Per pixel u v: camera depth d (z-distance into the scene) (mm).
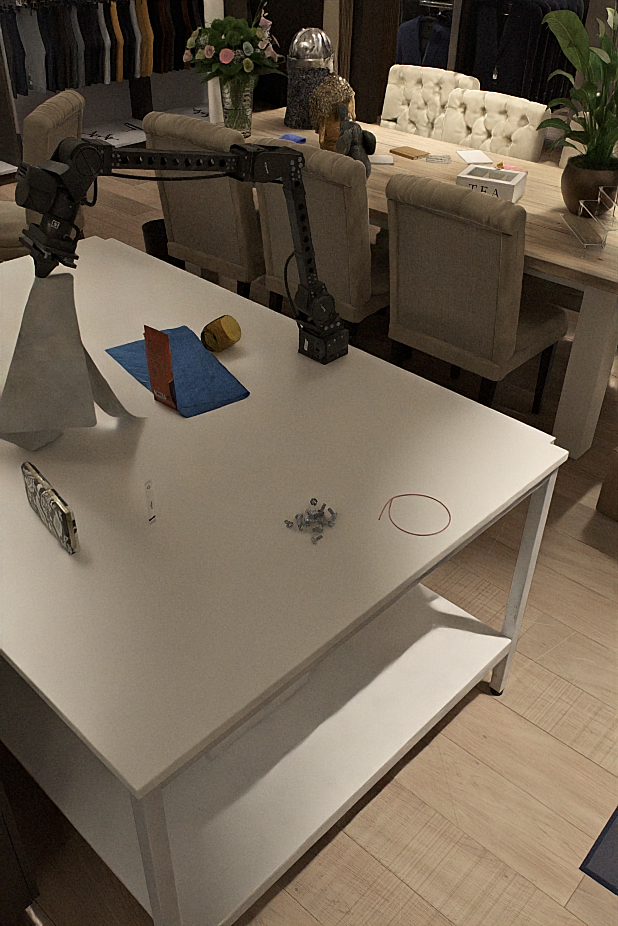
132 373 2047
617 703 2251
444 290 2909
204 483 1691
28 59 5793
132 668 1300
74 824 1697
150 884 1327
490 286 2758
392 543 1551
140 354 2127
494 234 2618
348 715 1927
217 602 1419
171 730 1208
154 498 1648
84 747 1844
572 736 2162
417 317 3071
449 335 3007
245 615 1396
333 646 1399
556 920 1783
